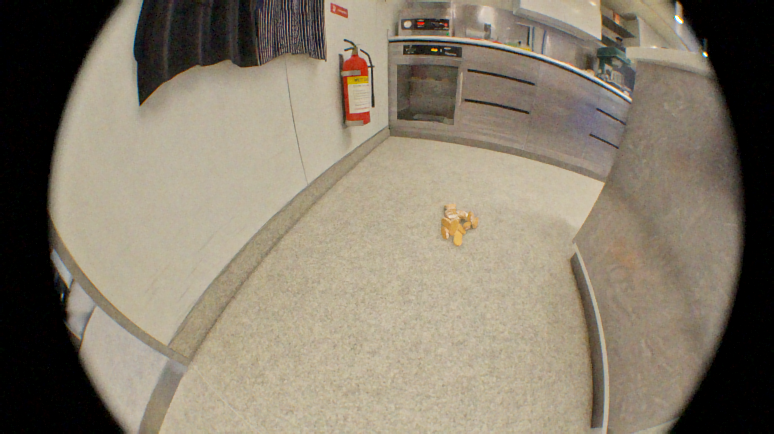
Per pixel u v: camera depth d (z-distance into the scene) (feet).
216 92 1.071
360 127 3.997
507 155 4.932
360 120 3.111
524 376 1.096
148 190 0.688
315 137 2.711
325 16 1.865
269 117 1.801
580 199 3.280
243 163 1.642
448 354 1.372
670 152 0.429
